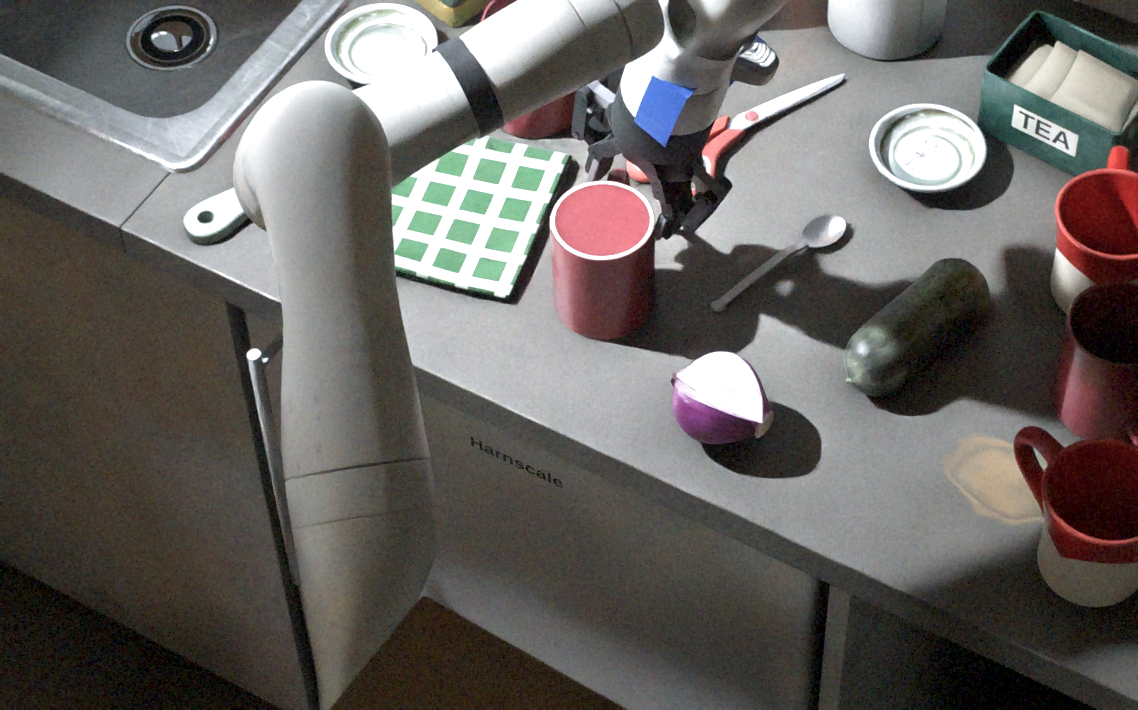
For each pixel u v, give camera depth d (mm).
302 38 2240
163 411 2390
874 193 2121
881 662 2198
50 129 2184
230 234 2107
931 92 2191
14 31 2500
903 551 1901
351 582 1564
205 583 2616
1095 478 1861
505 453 2111
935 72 2206
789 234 2095
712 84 1810
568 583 2211
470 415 2028
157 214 2122
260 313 2090
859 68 2211
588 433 1974
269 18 2504
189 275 2108
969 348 2018
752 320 2040
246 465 2377
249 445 2345
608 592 2185
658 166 1923
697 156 1909
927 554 1899
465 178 2129
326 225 1578
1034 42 2157
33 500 2700
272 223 1579
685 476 1947
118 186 2142
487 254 2076
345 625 1564
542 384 2004
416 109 1673
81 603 2952
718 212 2111
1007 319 2036
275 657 2655
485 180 2127
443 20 2251
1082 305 1935
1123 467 1846
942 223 2099
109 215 2122
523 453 2096
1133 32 2232
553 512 2138
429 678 521
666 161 1890
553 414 1986
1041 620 1861
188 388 2330
